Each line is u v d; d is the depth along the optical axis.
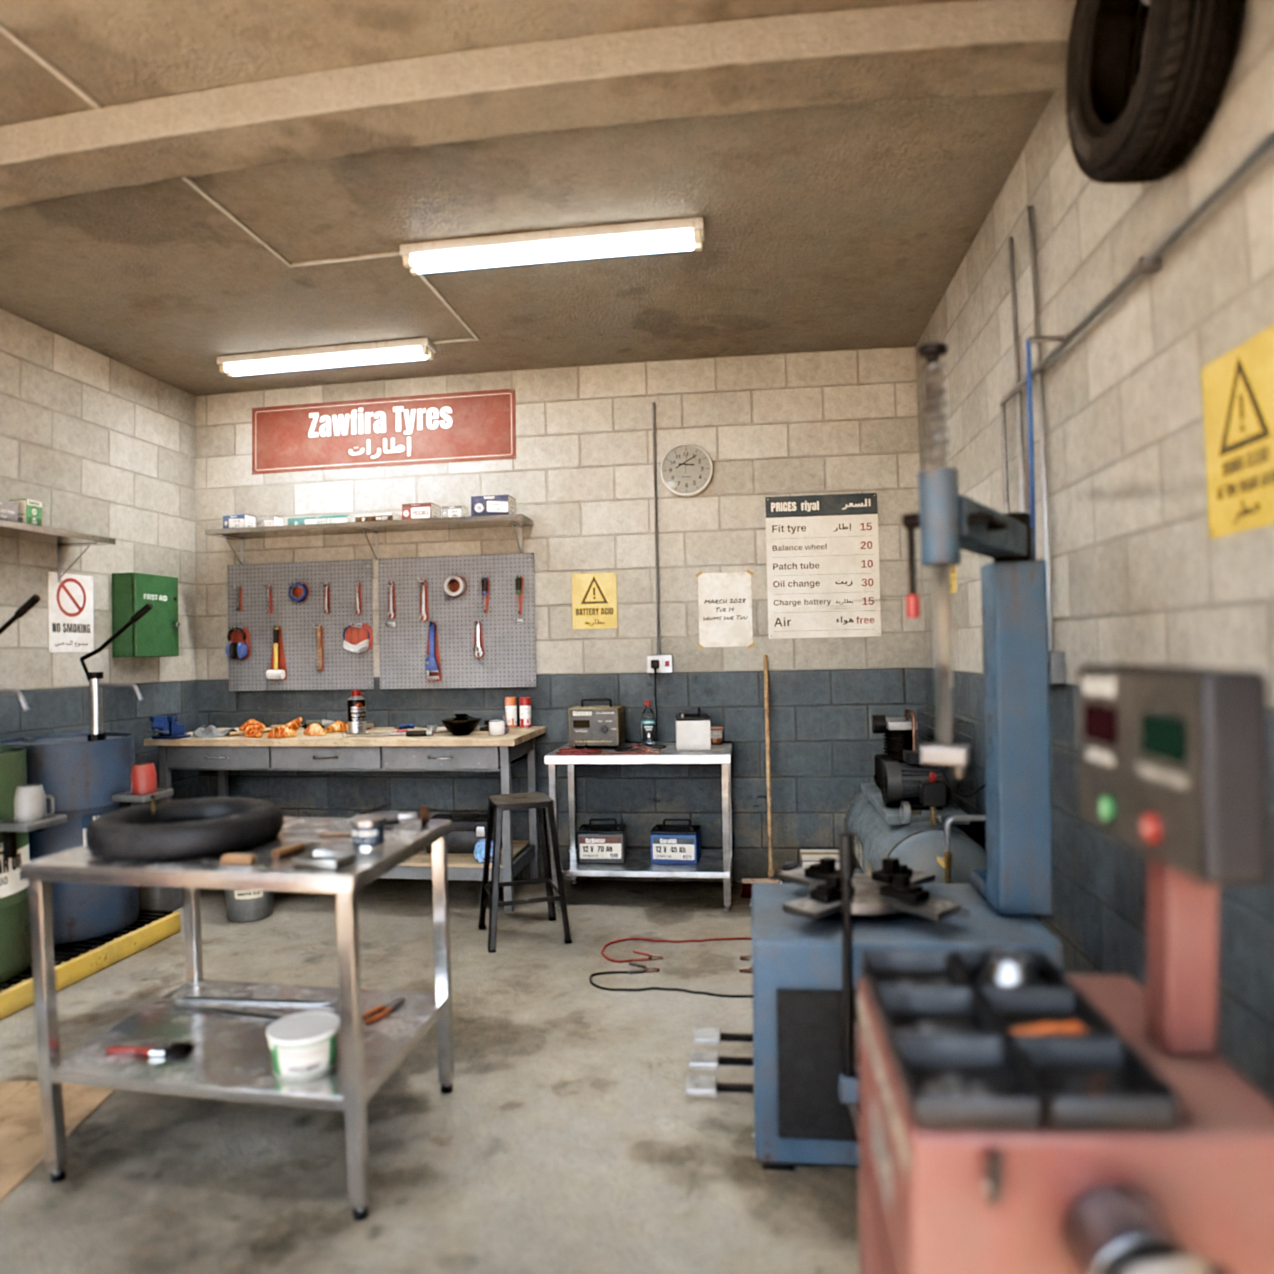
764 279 3.782
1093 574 2.332
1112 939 2.230
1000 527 1.902
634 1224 1.893
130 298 3.751
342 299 3.878
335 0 2.040
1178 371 1.818
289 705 5.121
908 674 4.653
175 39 2.139
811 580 4.721
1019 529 2.168
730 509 4.789
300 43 2.188
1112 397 2.166
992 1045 0.950
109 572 4.474
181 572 5.079
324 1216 1.922
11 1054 2.705
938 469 1.741
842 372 4.715
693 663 4.807
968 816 3.006
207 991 2.542
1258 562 1.546
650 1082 2.553
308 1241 1.833
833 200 3.096
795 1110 2.058
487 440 4.972
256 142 2.423
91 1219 1.882
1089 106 1.865
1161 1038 0.966
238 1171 2.095
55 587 4.094
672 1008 3.094
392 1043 2.198
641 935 3.911
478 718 4.485
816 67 2.166
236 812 2.396
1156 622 1.965
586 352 4.690
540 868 4.909
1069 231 2.397
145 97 2.368
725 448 4.796
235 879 1.940
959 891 2.454
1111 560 2.210
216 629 5.190
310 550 5.113
